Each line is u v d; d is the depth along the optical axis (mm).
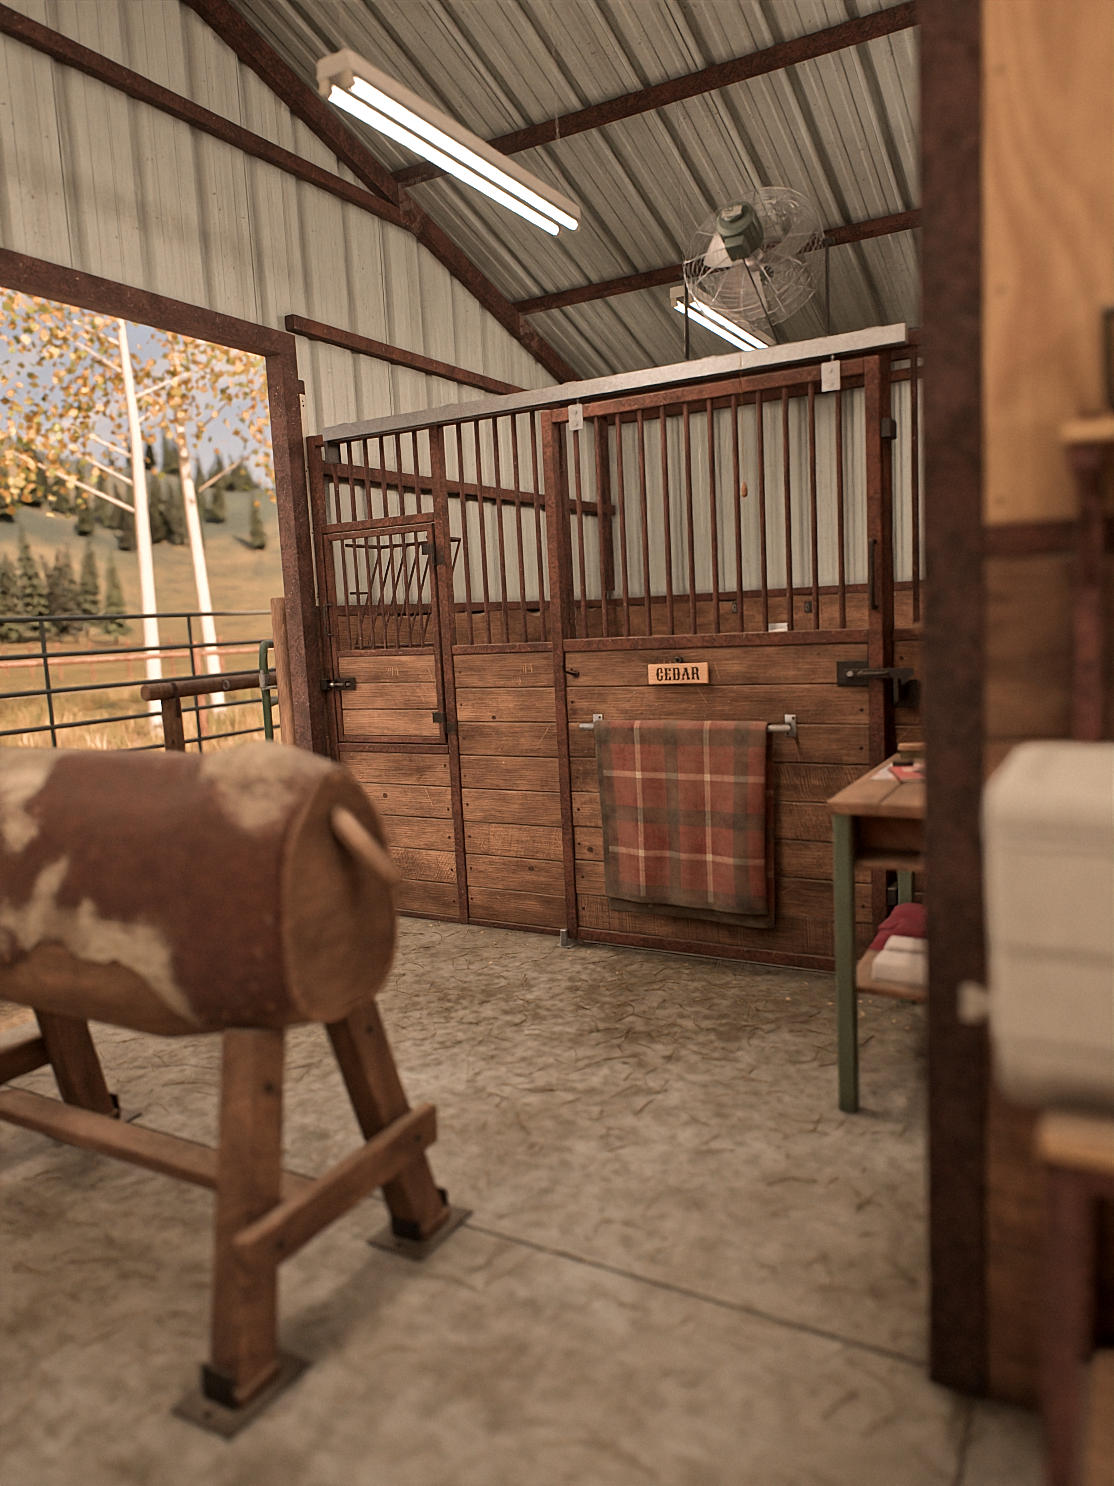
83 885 2024
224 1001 1861
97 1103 2827
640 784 3844
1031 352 1503
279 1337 1974
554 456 3995
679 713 3869
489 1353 1902
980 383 1536
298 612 4707
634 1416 1735
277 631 4815
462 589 5932
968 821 1624
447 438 5778
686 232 5513
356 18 4375
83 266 3799
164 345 13824
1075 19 1424
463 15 4297
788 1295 2019
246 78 4470
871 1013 3377
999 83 1479
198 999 1884
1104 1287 1617
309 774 1880
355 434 4445
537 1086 2975
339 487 5005
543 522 6779
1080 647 1480
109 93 3863
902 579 6602
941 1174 1716
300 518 4682
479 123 4895
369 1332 1975
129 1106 2981
